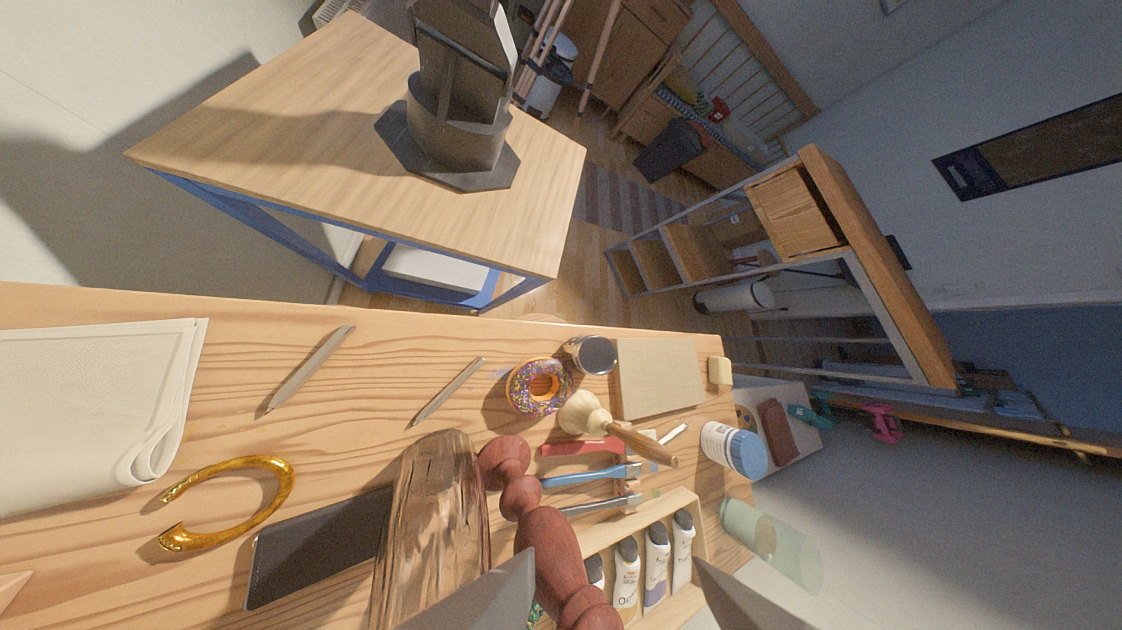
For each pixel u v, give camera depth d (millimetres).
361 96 303
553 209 407
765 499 599
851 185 840
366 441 225
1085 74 1166
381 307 865
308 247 416
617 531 293
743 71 1801
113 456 153
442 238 299
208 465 180
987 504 616
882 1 1404
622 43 1426
